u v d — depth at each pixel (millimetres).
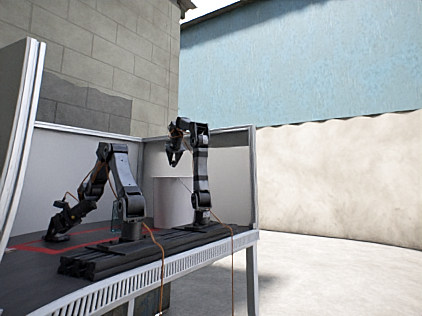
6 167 560
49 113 1786
